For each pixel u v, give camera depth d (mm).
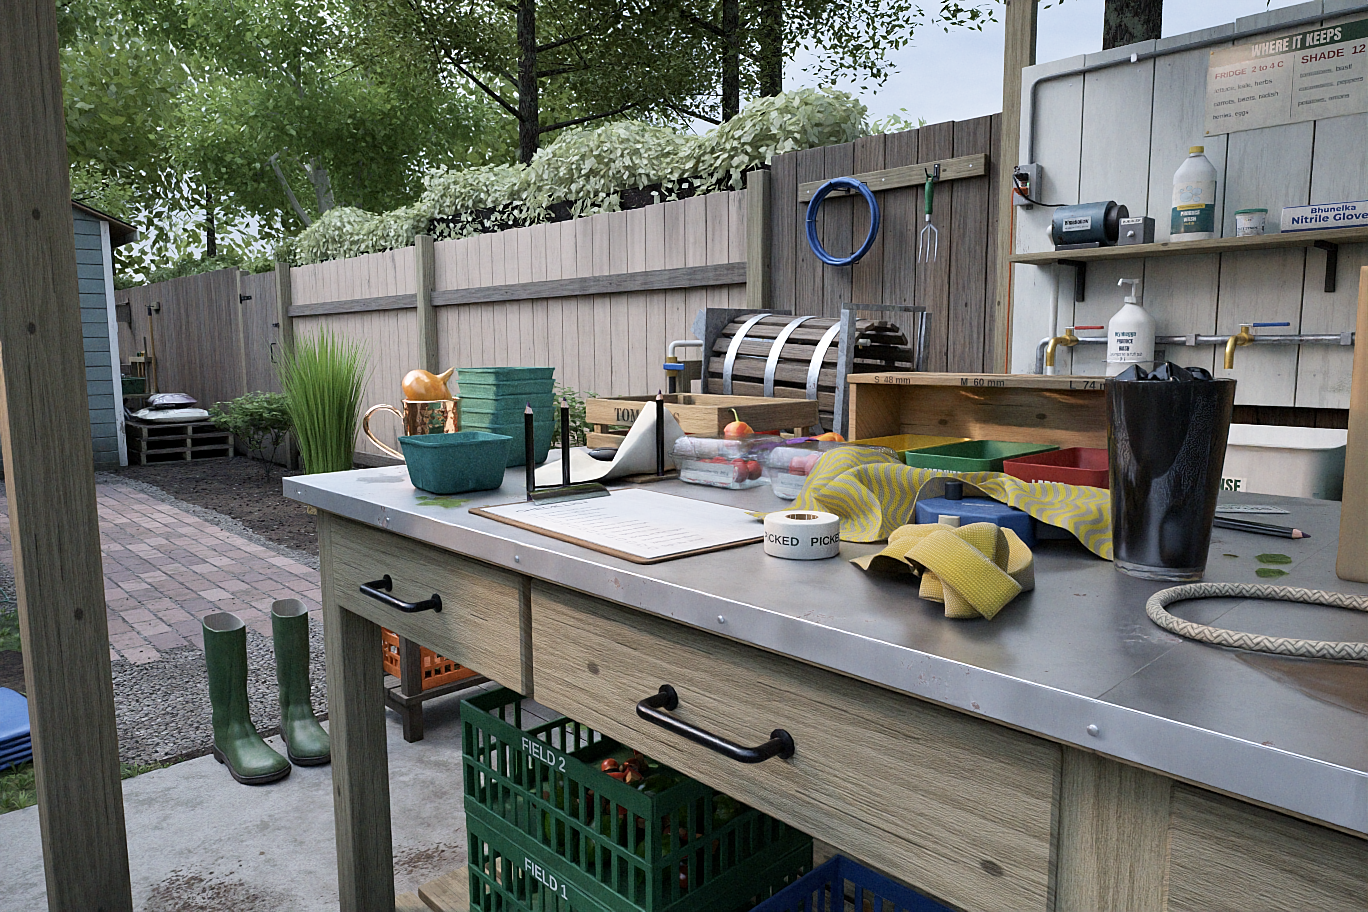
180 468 8036
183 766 2305
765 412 1344
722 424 1287
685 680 719
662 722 683
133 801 2127
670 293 4314
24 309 1142
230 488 6871
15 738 2296
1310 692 461
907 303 3339
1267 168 2409
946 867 558
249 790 2178
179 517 5699
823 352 2871
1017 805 519
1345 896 406
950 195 3176
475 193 6525
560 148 5604
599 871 1082
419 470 1111
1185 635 544
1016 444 1210
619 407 1448
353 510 1088
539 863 1178
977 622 581
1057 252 2654
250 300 8210
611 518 915
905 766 573
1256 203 2435
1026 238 2904
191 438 9325
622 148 5004
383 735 1289
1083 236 2631
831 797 620
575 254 4820
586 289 4714
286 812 2073
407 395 1239
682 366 3133
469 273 5611
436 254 5884
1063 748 502
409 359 6280
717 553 778
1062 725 468
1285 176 2381
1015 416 1214
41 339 1157
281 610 2481
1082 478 954
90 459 1205
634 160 4929
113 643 3272
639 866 1025
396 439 6532
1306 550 771
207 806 2102
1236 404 2513
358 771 1268
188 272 14371
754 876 1145
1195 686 470
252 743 2273
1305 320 2378
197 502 6259
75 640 1210
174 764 2342
